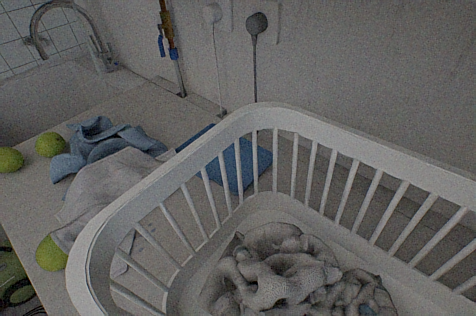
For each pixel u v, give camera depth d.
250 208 0.542
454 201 0.328
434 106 0.435
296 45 0.545
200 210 0.573
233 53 0.681
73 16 1.224
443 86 0.411
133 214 0.327
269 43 0.574
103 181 0.570
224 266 0.405
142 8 0.845
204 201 0.589
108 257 0.297
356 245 0.467
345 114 0.557
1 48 1.089
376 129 0.528
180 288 0.446
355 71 0.492
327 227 0.493
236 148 0.444
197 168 0.387
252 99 0.729
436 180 0.330
